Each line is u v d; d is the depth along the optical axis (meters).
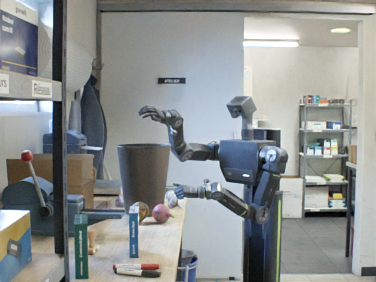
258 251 2.792
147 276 1.296
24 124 2.250
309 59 6.386
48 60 1.291
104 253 1.517
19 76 0.867
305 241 5.004
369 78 3.797
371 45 3.782
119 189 2.539
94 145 3.197
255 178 2.573
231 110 2.652
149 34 3.759
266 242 2.751
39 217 1.706
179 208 2.256
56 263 1.115
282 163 2.499
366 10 3.688
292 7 3.703
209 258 3.841
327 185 6.470
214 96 3.771
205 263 3.844
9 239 0.980
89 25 3.573
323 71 6.389
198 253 3.842
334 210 6.124
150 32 3.758
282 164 2.497
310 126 6.082
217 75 3.762
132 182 2.039
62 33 1.136
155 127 3.797
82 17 3.350
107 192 2.542
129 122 3.800
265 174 2.513
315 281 3.784
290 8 3.704
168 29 3.753
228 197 2.380
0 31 0.917
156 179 2.065
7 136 2.043
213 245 3.835
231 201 2.395
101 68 3.587
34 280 0.995
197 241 3.836
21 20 1.015
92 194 2.111
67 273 1.186
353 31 5.122
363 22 3.773
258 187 2.527
